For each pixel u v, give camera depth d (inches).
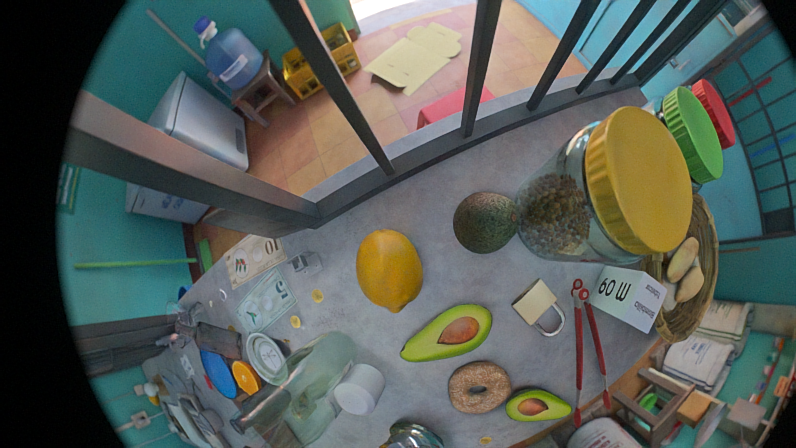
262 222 9.64
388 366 12.31
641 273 8.73
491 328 12.56
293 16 2.45
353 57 48.42
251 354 11.49
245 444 10.66
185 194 3.78
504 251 12.97
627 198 4.88
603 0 29.96
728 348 19.27
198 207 44.06
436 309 12.67
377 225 13.11
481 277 12.84
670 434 19.18
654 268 9.80
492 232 9.37
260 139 51.82
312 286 12.75
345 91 5.34
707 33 10.75
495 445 11.59
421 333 11.35
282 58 43.19
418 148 12.51
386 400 12.05
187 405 8.75
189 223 48.20
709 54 13.79
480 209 9.70
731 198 22.81
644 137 5.08
